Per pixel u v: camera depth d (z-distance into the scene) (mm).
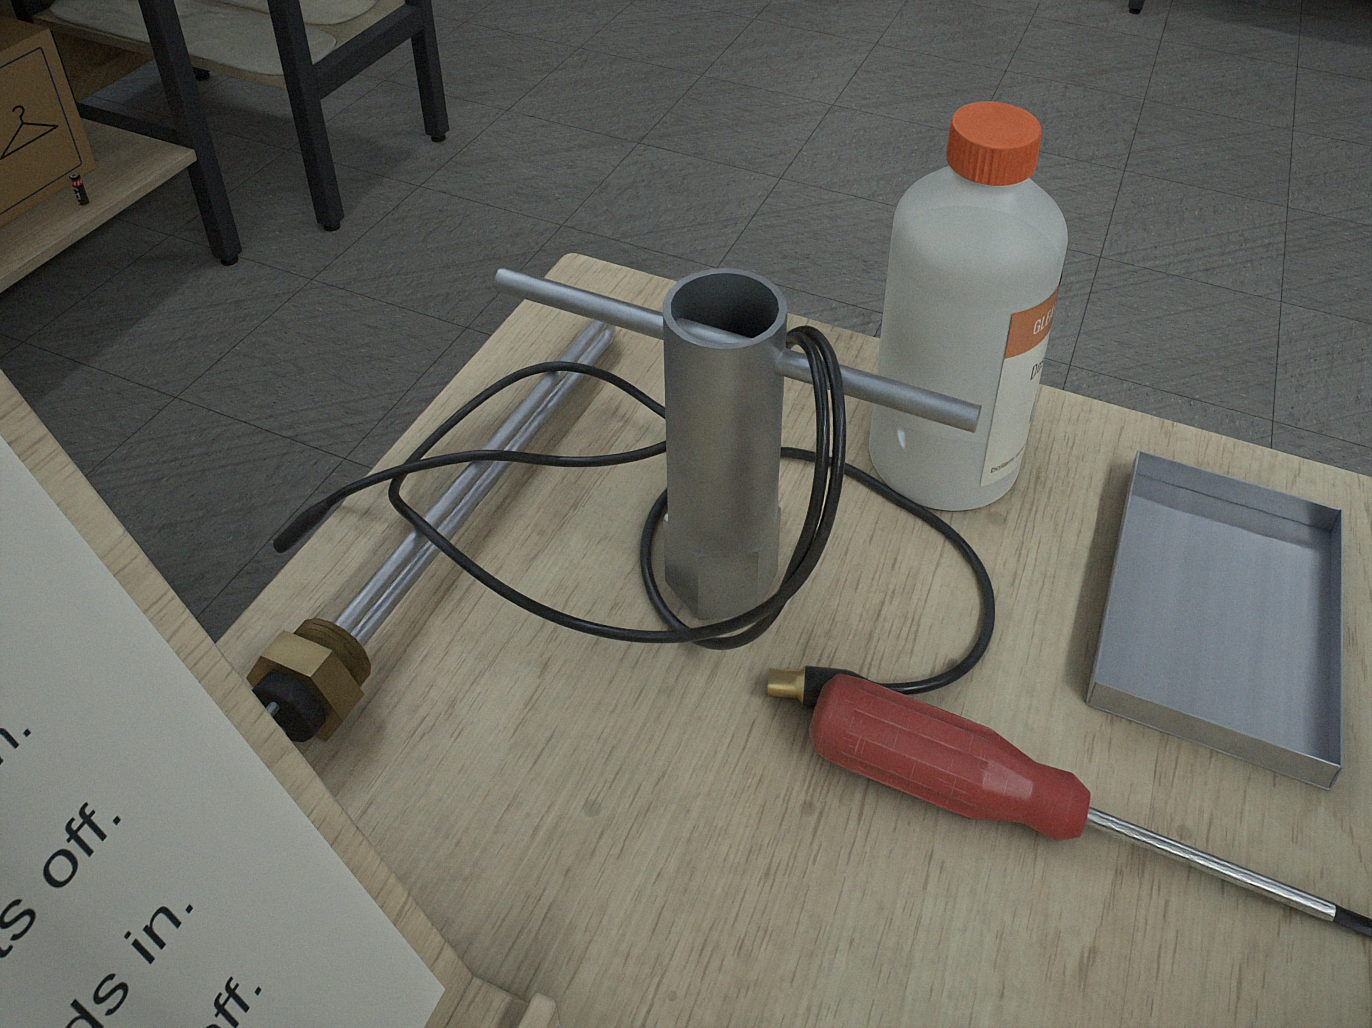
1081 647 491
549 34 2771
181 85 1835
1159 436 590
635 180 2287
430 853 415
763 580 496
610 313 448
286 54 1923
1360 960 396
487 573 480
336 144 2360
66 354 1847
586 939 394
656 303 662
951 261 470
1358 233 2215
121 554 299
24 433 283
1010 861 419
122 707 293
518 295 462
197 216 2151
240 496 1629
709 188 2272
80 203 1760
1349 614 508
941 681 468
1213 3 3015
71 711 283
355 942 340
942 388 504
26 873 270
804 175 2318
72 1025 274
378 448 1708
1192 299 2041
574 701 464
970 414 409
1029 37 2830
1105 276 2086
